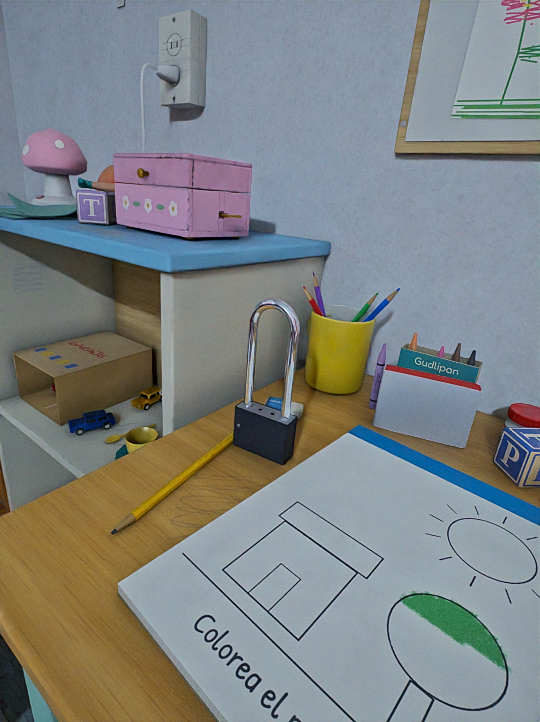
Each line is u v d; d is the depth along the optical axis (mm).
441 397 403
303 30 519
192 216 428
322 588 241
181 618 217
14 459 832
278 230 616
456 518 305
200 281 396
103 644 211
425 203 482
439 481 345
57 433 692
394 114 479
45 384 824
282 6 528
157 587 233
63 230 443
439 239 483
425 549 275
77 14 770
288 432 352
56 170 640
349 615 227
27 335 782
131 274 846
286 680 194
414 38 438
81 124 846
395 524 294
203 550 260
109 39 735
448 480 347
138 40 693
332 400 490
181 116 677
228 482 336
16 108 986
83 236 420
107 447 667
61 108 875
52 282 791
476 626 226
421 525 295
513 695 195
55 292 801
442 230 478
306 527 285
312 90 531
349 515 299
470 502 323
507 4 383
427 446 412
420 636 219
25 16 872
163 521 292
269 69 561
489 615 233
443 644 216
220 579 241
